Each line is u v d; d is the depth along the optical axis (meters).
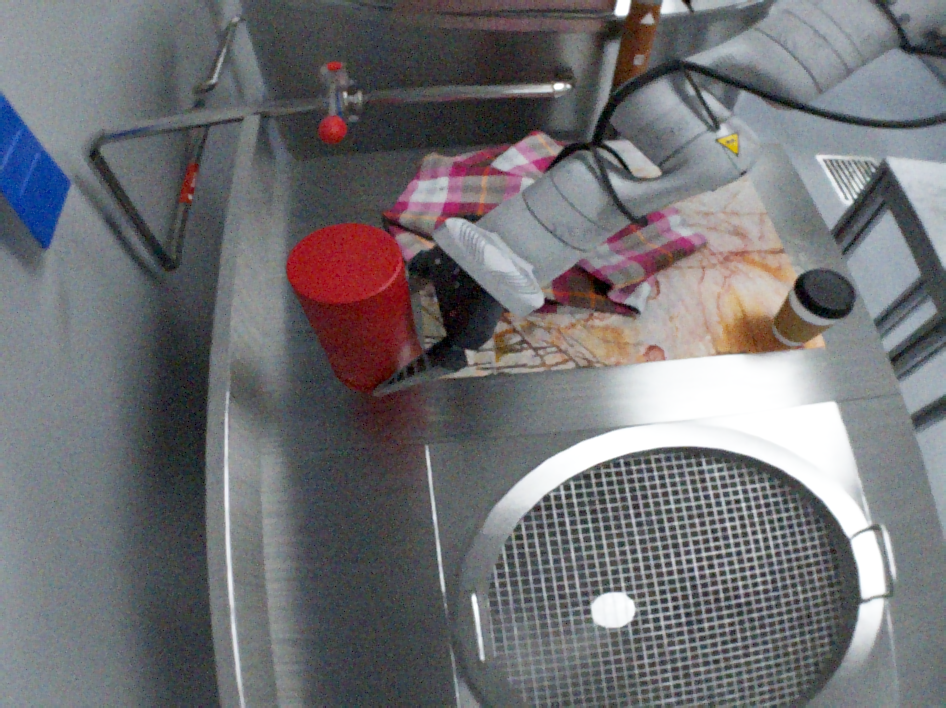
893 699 0.500
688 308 0.721
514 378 0.680
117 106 0.963
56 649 0.618
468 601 0.517
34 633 0.586
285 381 0.676
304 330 0.706
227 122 0.769
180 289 1.274
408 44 0.791
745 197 0.806
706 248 0.763
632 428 0.637
